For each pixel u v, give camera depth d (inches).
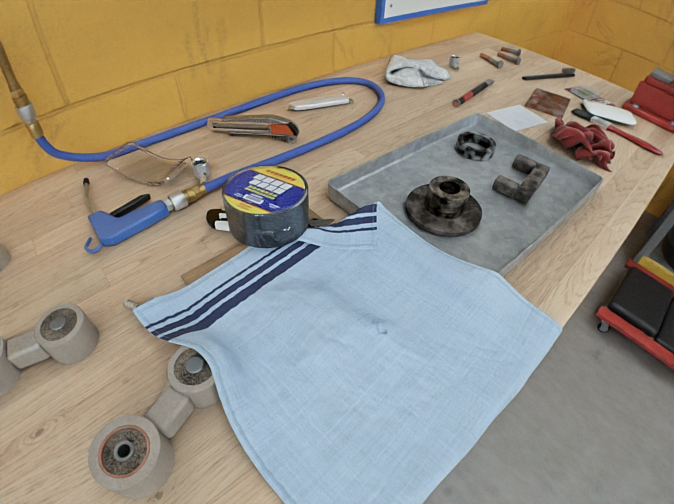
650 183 26.44
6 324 16.47
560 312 18.18
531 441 46.82
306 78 35.60
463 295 17.54
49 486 12.00
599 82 39.97
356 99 33.17
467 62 40.92
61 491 11.95
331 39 34.82
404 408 14.62
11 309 17.06
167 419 12.87
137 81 25.49
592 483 42.93
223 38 27.92
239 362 15.31
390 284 18.79
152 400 14.59
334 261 19.72
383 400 14.77
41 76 21.07
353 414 14.37
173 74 26.98
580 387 51.98
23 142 22.43
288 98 32.90
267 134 27.58
